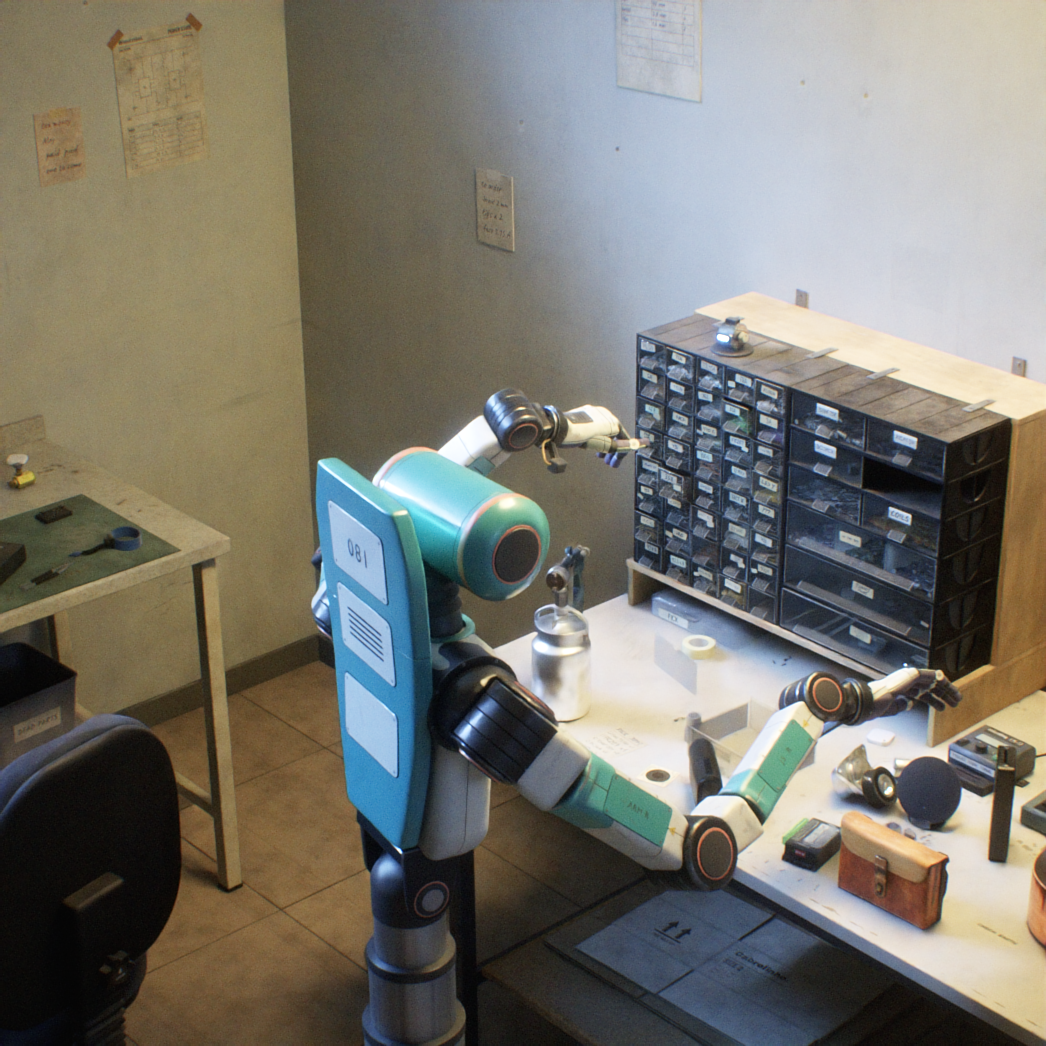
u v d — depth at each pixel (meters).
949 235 3.439
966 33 3.296
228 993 4.083
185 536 4.067
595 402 4.224
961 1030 3.488
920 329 3.543
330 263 4.770
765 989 3.718
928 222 3.463
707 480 3.596
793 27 3.557
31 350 4.475
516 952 3.870
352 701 2.763
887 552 3.417
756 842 3.150
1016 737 3.411
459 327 4.484
